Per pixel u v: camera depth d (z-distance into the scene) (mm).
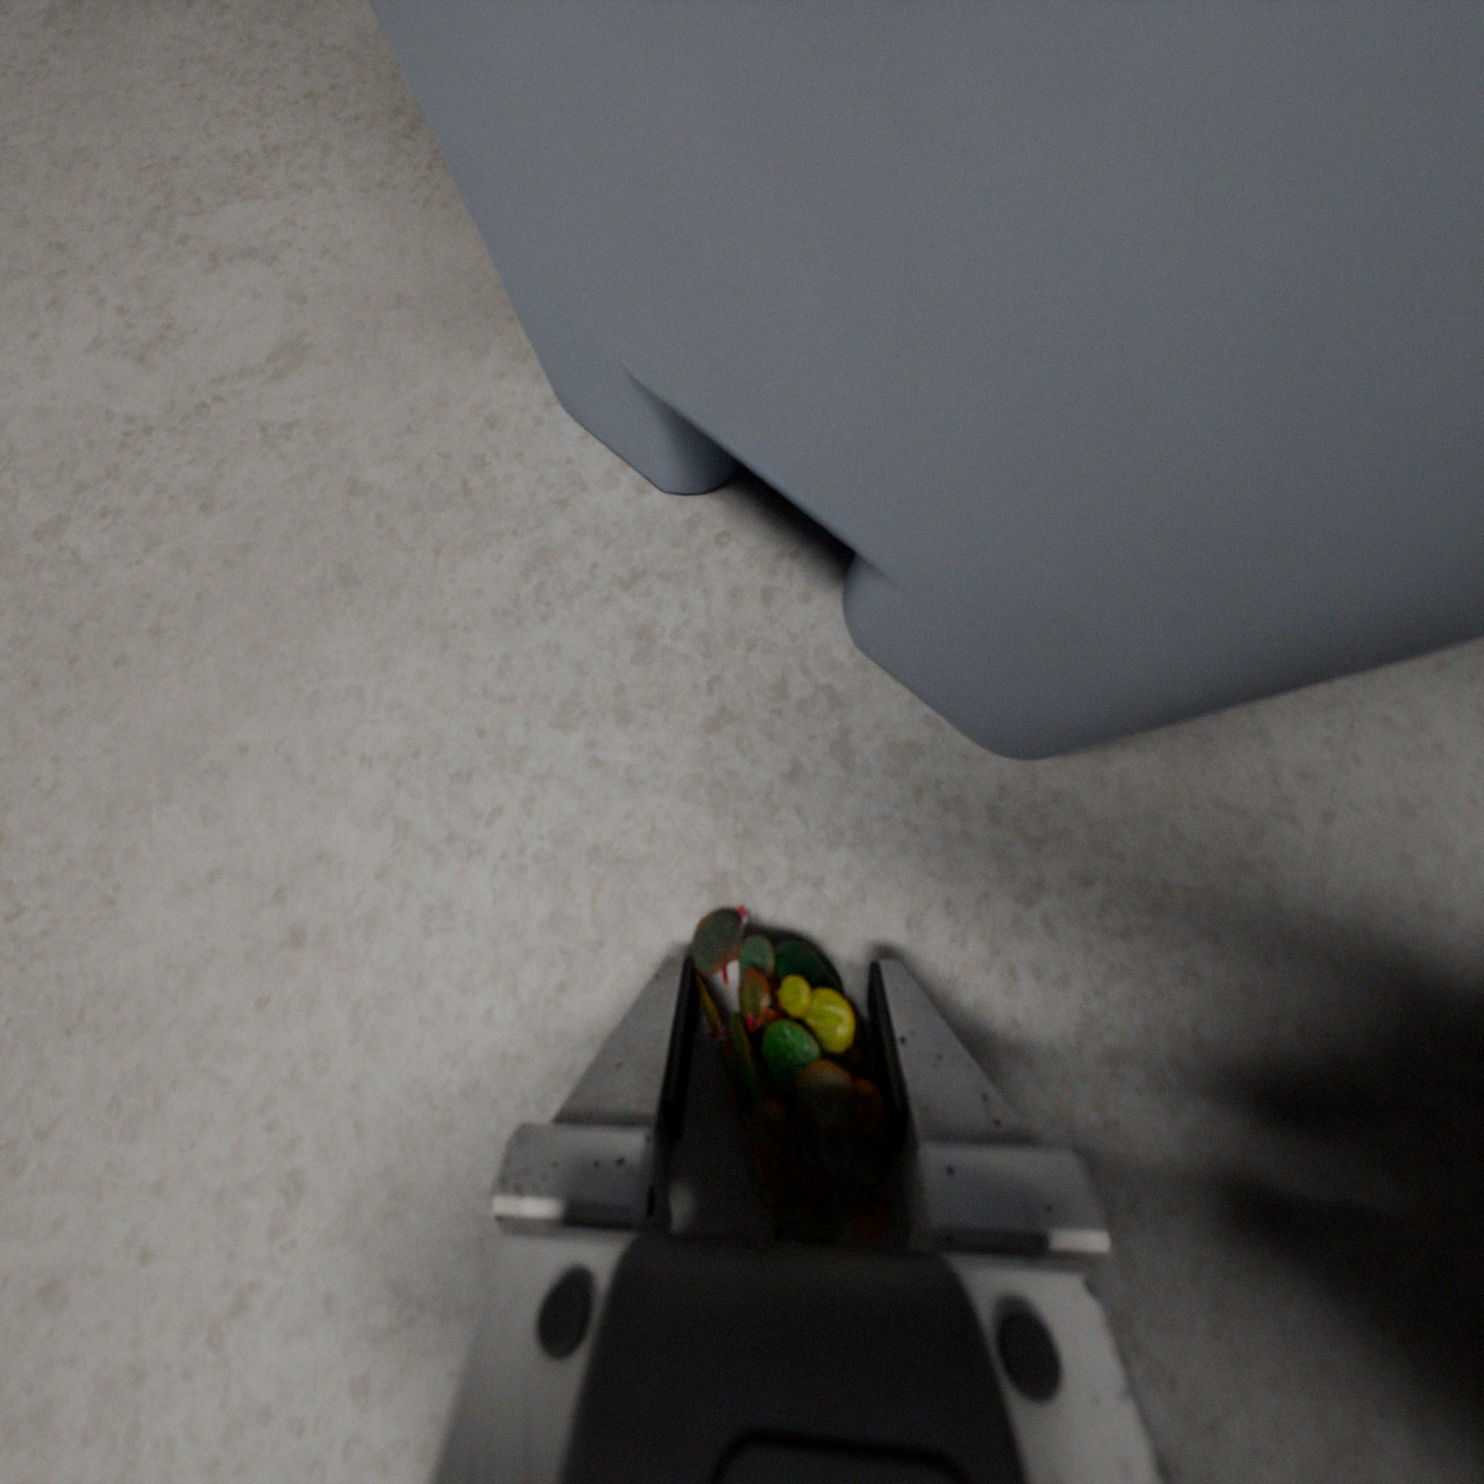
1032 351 62
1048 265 55
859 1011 135
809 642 160
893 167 58
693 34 62
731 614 162
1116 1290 121
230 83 225
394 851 147
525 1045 134
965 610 108
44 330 193
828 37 54
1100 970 137
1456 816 145
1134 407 59
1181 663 81
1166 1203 124
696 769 151
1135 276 51
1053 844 145
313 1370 119
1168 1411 115
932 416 79
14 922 143
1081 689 101
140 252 202
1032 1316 62
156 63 229
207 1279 124
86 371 189
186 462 179
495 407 182
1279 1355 117
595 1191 84
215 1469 115
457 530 171
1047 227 53
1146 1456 54
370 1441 116
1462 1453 113
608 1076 103
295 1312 122
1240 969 136
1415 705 152
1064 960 137
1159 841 144
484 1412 59
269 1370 119
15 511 175
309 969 140
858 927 140
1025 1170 83
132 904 144
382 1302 122
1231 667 76
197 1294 123
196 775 153
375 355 189
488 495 174
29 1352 121
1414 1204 124
